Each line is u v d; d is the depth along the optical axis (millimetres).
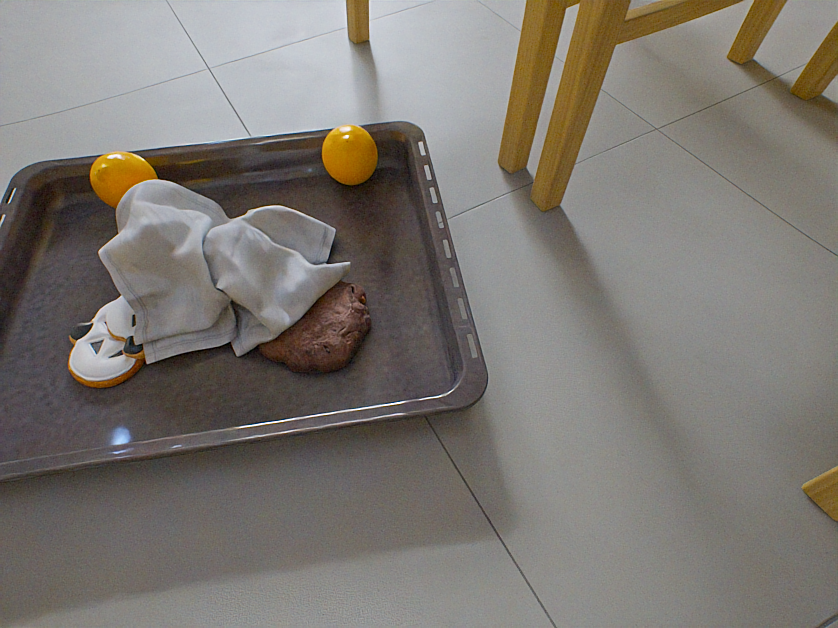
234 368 493
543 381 476
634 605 372
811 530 398
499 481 425
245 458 443
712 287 532
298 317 491
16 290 545
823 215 583
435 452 441
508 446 442
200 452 448
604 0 430
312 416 420
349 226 597
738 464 427
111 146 697
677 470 426
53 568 399
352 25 809
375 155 596
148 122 725
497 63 783
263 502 422
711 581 379
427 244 549
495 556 393
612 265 552
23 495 431
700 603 372
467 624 368
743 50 746
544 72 552
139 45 846
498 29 840
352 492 424
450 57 797
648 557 390
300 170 649
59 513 422
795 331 498
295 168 648
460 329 464
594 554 392
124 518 418
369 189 632
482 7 884
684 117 694
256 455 444
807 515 404
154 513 419
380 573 389
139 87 776
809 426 444
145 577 392
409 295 537
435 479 428
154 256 497
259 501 422
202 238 486
